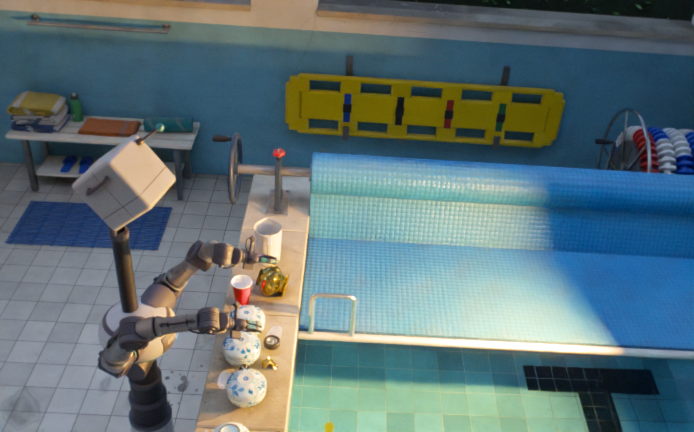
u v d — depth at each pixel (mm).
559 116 4862
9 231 4553
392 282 3227
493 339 2990
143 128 4847
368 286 3194
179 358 3795
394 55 4729
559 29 4596
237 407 2490
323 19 4595
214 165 5198
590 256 3480
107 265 4354
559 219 3448
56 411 3471
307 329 2962
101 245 4483
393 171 3325
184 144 4715
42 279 4215
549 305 3173
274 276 2887
